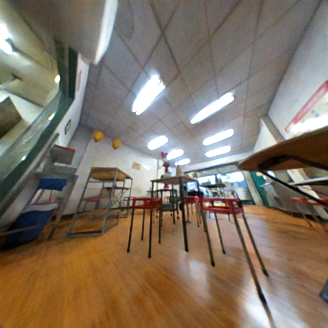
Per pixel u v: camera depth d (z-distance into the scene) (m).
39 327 0.424
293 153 0.530
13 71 1.929
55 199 2.323
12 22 1.448
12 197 1.073
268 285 0.559
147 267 0.651
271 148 0.477
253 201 4.691
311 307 0.496
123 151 4.196
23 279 0.654
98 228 1.263
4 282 0.660
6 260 0.876
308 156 0.574
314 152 0.523
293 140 0.414
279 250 0.898
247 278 0.586
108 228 1.338
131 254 0.794
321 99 1.505
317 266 0.761
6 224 1.381
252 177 4.201
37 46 1.604
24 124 2.297
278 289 0.546
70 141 2.824
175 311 0.422
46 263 0.764
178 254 0.783
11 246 1.064
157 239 1.049
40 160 1.265
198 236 1.117
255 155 0.553
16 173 1.022
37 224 1.181
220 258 0.741
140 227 1.454
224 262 0.700
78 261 0.746
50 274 0.657
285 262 0.753
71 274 0.635
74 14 0.131
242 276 0.596
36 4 0.117
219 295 0.485
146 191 4.659
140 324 0.389
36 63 1.787
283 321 0.429
